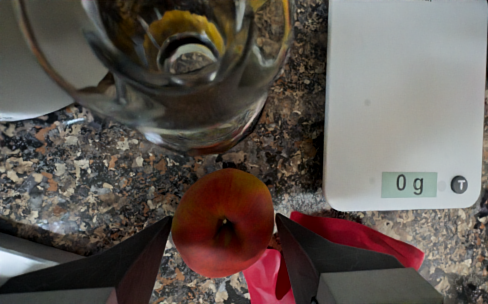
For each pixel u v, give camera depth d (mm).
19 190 140
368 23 165
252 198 105
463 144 183
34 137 142
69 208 146
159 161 156
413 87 173
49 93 115
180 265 160
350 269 73
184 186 159
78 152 146
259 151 169
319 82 178
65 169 145
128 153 152
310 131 177
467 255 209
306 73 176
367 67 166
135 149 153
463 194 184
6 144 139
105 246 150
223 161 164
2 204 139
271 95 170
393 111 170
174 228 106
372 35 166
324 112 179
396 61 170
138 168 153
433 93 177
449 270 205
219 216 102
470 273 210
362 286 64
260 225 105
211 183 110
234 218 102
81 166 147
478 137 186
